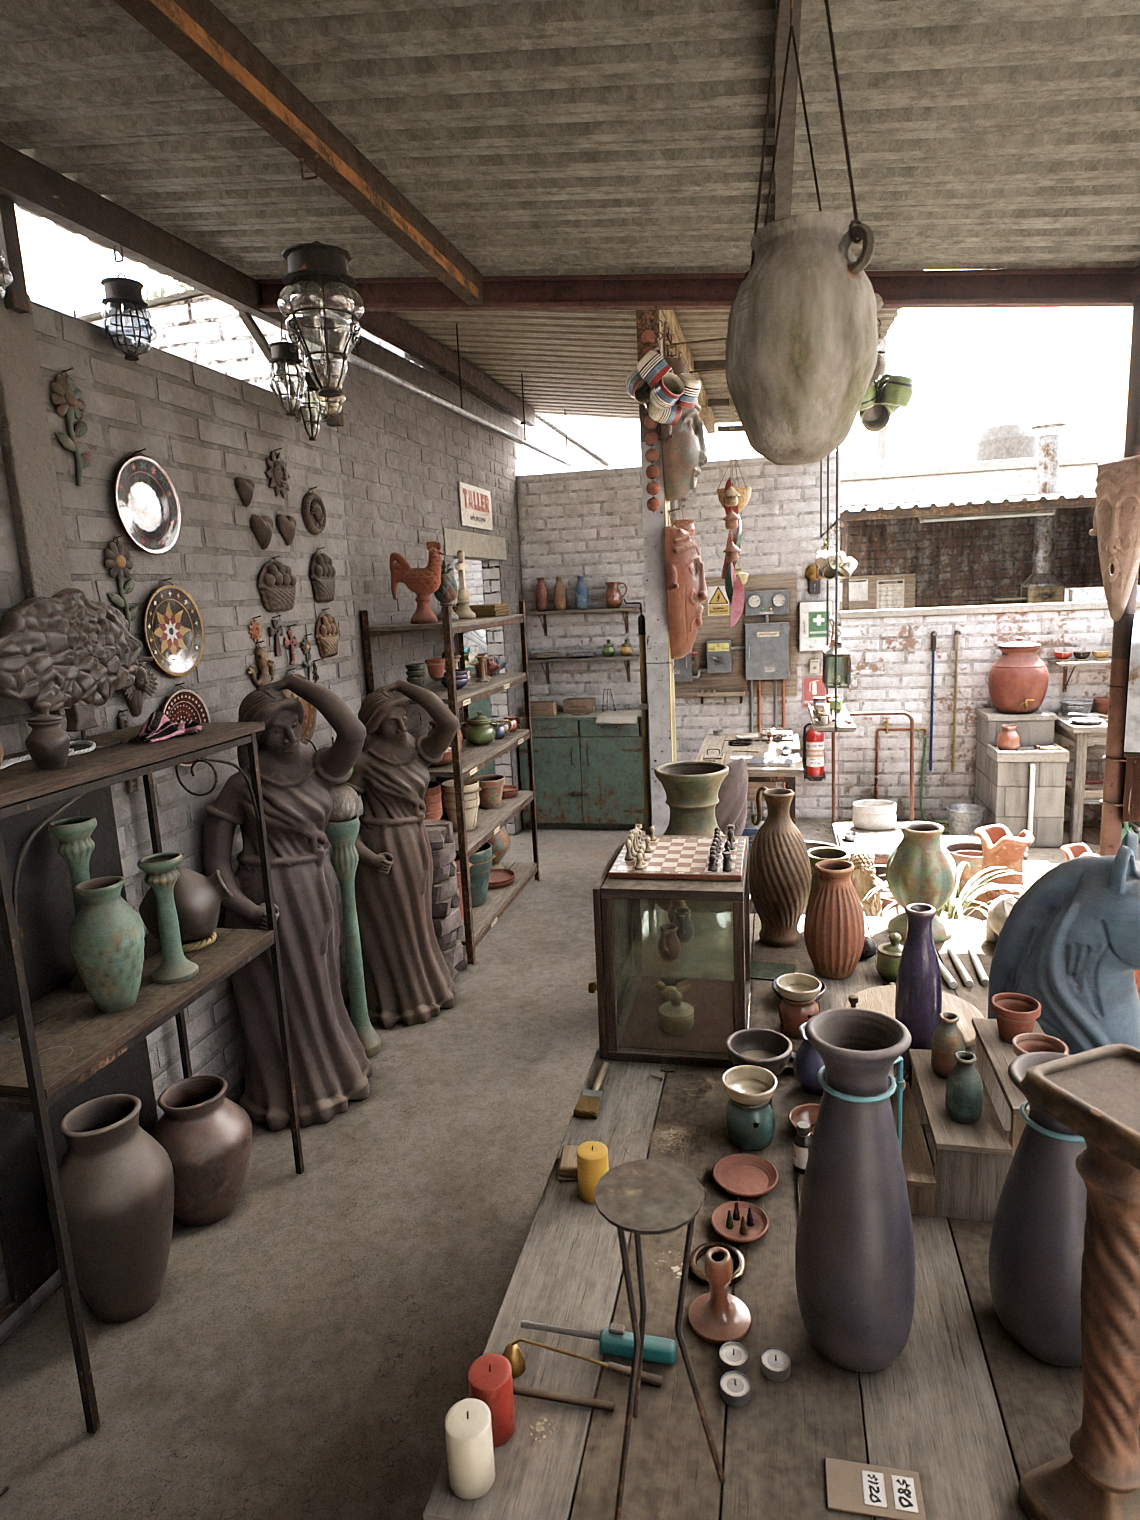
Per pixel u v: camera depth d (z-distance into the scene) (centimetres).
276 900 309.9
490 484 637.4
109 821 261.9
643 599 696.4
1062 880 170.5
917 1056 167.4
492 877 546.9
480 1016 399.0
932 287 287.7
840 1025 118.9
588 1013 397.0
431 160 225.9
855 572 1035.7
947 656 657.2
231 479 332.1
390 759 382.6
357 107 199.5
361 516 437.0
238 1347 226.9
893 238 259.5
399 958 392.3
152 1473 194.8
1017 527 991.3
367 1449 198.0
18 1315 236.6
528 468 736.5
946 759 670.7
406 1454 196.4
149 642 284.7
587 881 577.0
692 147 207.9
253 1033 317.5
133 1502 188.7
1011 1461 104.9
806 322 92.3
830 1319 114.9
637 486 681.4
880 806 567.5
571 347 477.4
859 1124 112.0
